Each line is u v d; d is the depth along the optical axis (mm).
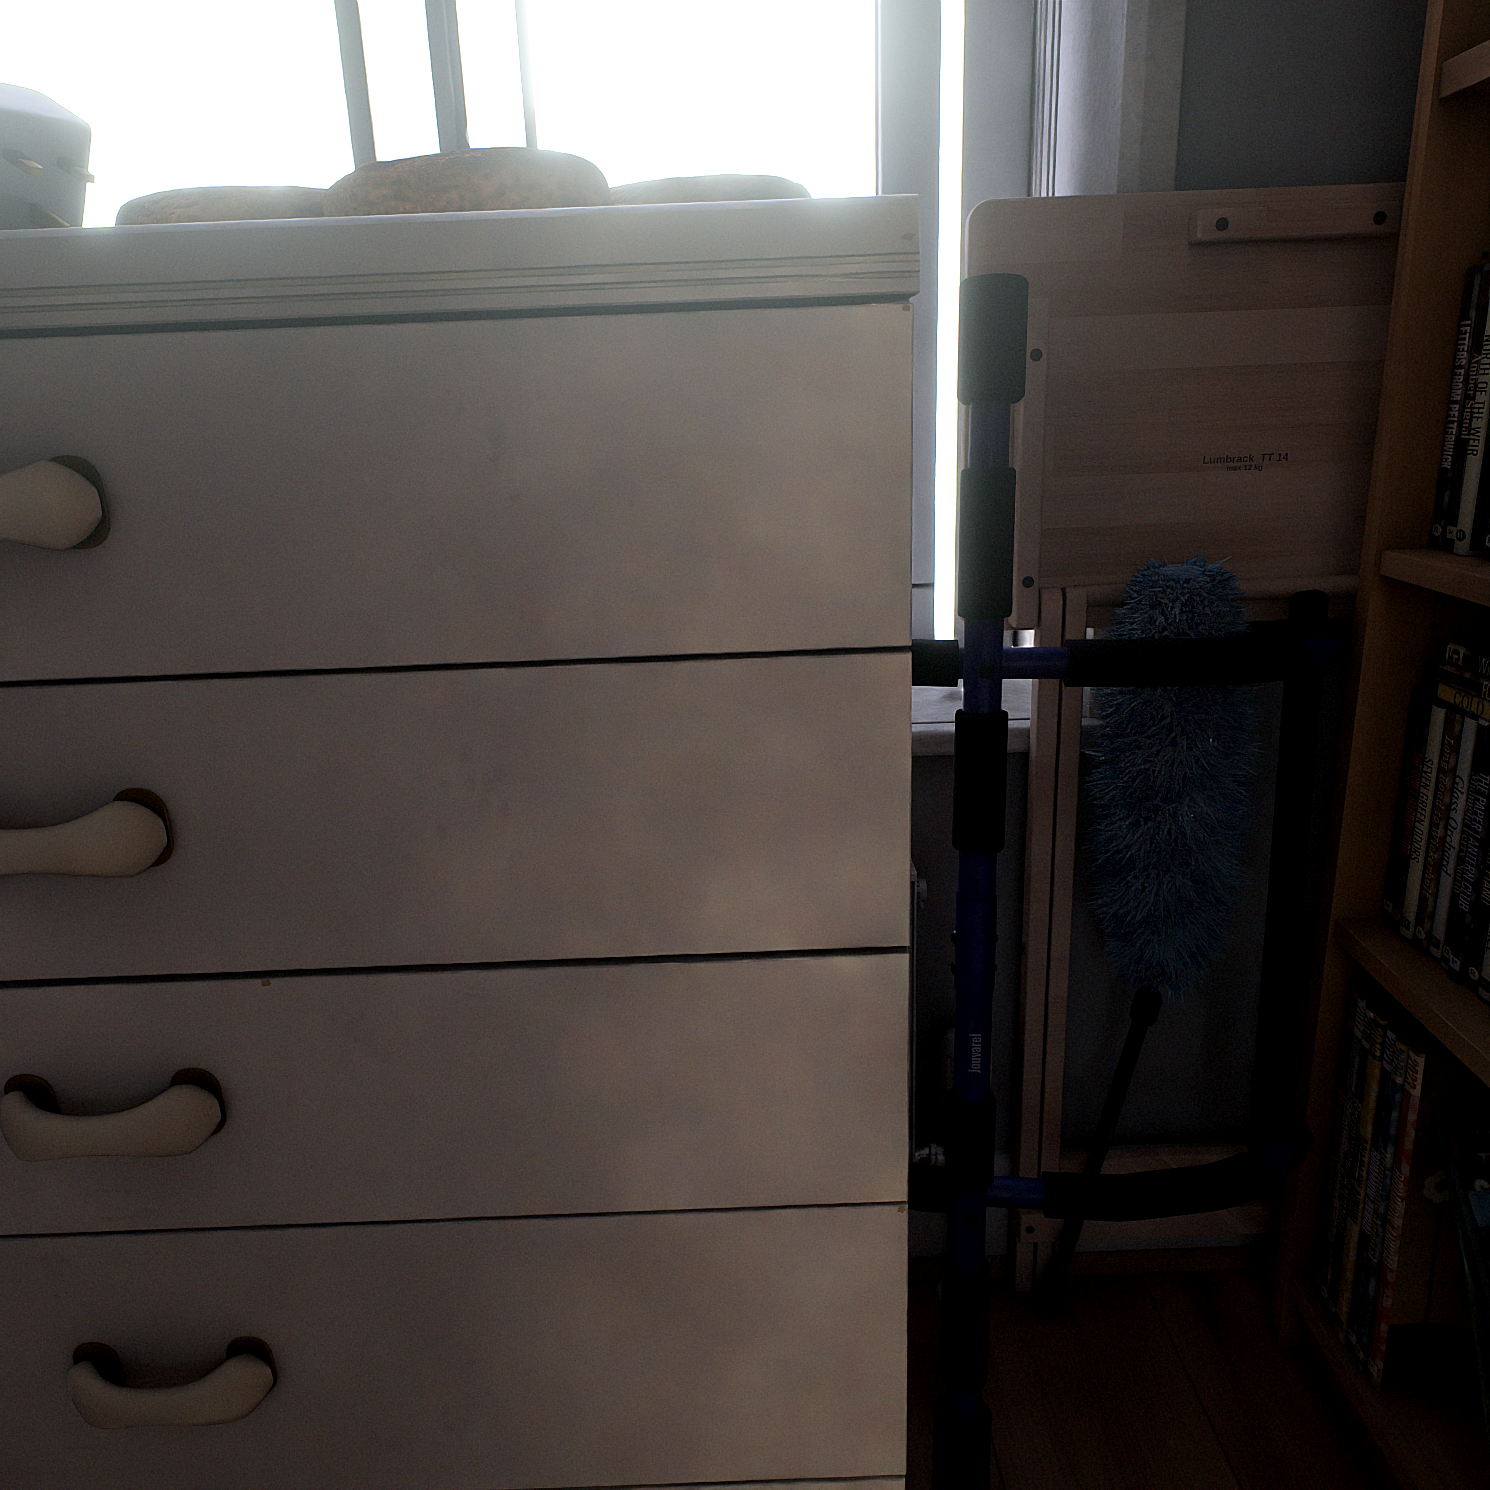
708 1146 560
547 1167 563
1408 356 785
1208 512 911
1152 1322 1064
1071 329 870
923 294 1129
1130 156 852
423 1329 591
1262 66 847
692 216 437
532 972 532
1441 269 769
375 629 484
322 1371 598
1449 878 816
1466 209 759
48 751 498
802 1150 561
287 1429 609
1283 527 915
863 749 502
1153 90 836
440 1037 541
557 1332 592
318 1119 554
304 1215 570
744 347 453
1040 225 848
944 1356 873
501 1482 621
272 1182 564
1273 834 893
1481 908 779
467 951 528
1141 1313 1074
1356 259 857
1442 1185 841
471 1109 553
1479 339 758
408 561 476
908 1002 538
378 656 487
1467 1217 780
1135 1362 1021
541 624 484
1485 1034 743
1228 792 868
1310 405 888
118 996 533
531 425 460
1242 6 835
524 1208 570
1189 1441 944
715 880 519
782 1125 557
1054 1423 965
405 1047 542
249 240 438
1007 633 1224
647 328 450
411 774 503
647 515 471
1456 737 800
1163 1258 1129
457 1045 542
